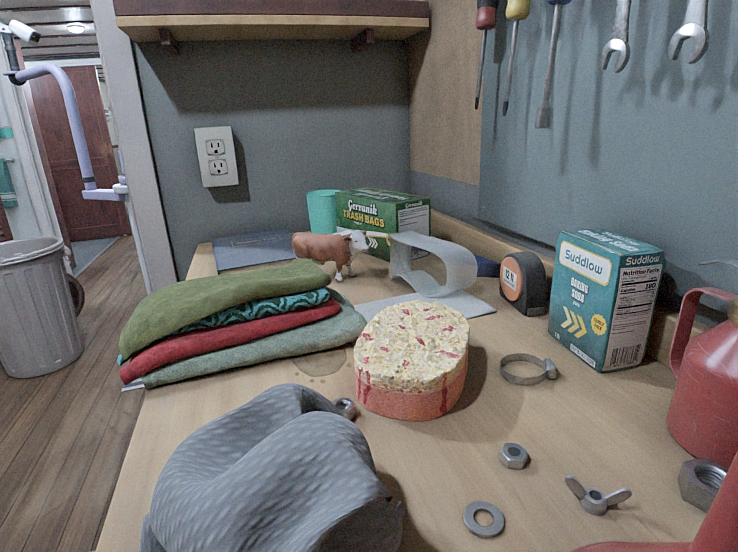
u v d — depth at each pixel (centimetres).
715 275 32.8
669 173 35.5
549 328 44.8
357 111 89.4
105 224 467.7
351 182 94.1
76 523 119.6
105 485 133.7
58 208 350.6
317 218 82.3
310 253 62.7
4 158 291.9
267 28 70.6
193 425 33.3
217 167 81.6
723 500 12.8
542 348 42.2
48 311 194.3
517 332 45.7
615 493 23.6
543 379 36.6
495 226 66.2
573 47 43.7
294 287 45.3
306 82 84.5
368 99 89.3
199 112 80.6
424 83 83.3
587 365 38.9
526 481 26.6
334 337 43.4
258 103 83.2
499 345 43.2
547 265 52.4
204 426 24.1
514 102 54.9
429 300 54.2
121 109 75.3
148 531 21.4
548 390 35.6
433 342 36.4
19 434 158.0
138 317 41.6
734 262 26.8
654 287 35.1
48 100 413.3
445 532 23.5
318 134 88.6
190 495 18.1
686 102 33.0
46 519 120.8
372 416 33.6
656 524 22.9
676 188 35.1
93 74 417.6
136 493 26.9
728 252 31.6
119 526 24.5
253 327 42.9
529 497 25.5
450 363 33.4
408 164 96.6
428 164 87.1
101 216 463.8
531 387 36.2
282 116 85.3
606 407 33.0
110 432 158.8
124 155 77.9
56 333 199.5
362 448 22.9
